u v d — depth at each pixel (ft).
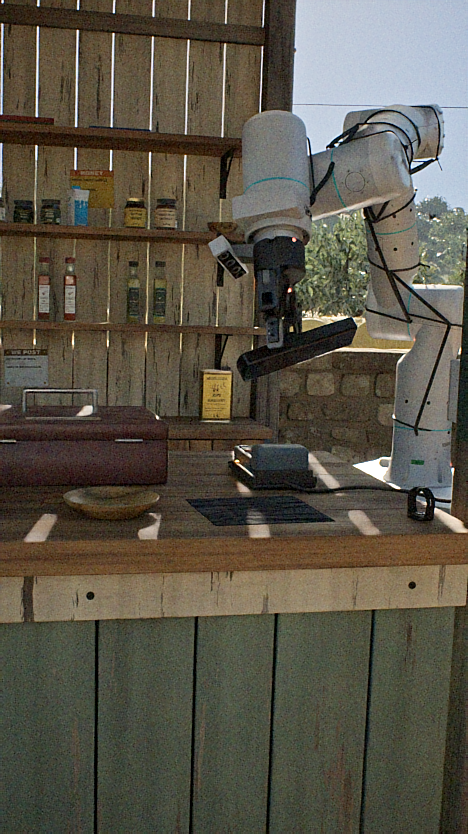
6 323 9.304
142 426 4.240
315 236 117.728
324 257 118.060
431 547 3.483
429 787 3.753
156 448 4.270
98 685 3.415
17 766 3.382
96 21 9.758
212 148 9.771
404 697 3.674
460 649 3.783
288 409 11.022
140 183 10.170
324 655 3.580
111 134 9.272
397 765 3.708
